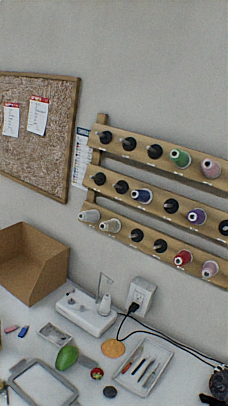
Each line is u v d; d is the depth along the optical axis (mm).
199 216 614
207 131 645
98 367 748
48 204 1036
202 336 822
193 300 804
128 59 698
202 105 632
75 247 1022
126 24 666
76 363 749
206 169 565
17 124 994
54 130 900
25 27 856
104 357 784
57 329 842
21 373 680
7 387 632
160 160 689
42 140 944
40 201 1058
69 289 1040
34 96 906
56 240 1032
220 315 766
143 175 780
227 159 638
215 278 692
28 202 1102
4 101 1002
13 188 1134
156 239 774
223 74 581
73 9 735
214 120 627
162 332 911
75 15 738
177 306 844
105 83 758
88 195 891
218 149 643
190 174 652
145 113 721
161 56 647
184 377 742
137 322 936
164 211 723
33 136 964
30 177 1034
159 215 730
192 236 749
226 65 570
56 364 706
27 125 962
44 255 1098
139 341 859
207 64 593
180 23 592
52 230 1067
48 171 970
